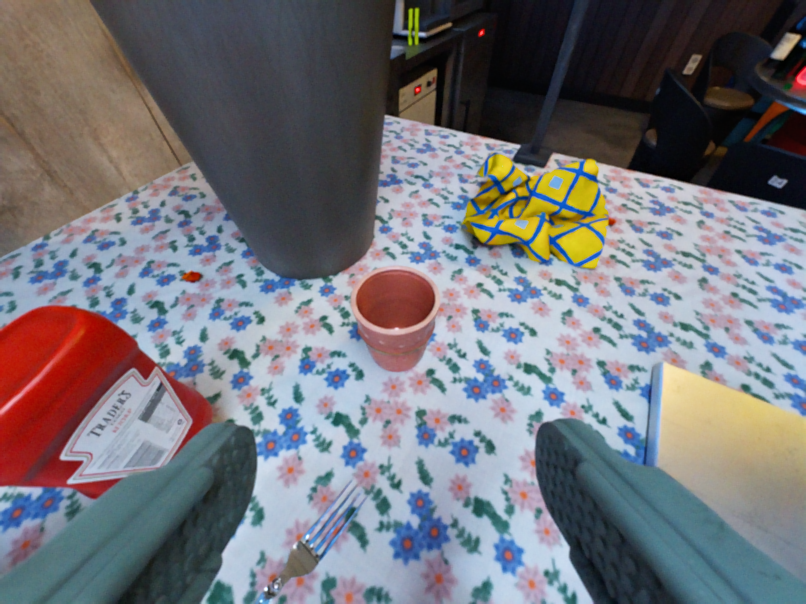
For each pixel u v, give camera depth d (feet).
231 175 0.932
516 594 0.695
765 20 7.331
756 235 1.463
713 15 7.666
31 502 0.812
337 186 0.988
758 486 0.775
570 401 0.971
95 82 1.455
